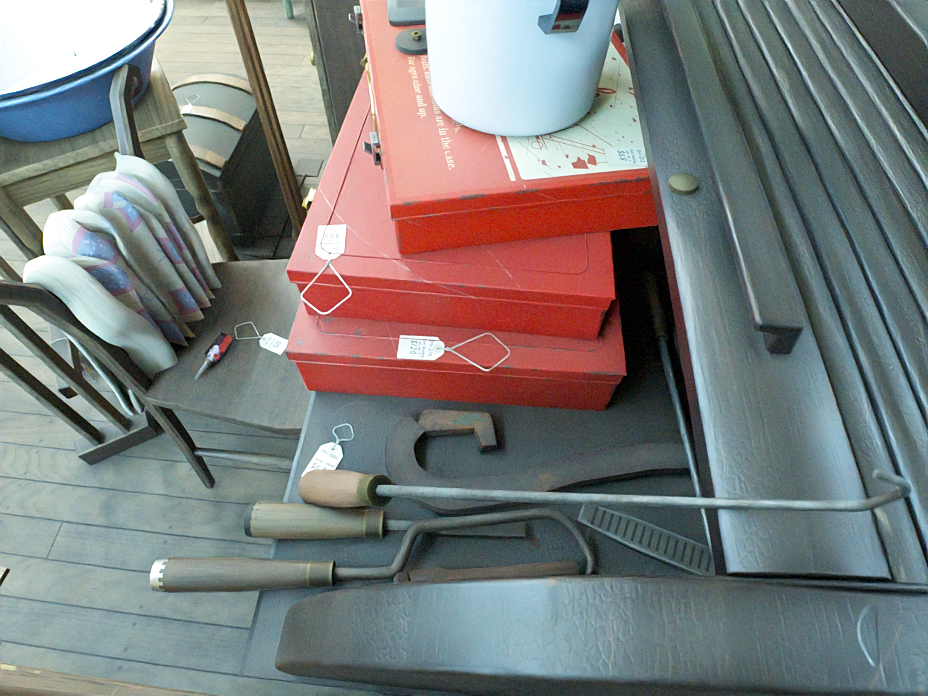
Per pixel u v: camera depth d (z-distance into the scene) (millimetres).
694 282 266
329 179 513
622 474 483
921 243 287
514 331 489
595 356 480
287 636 303
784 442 213
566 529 468
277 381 902
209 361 901
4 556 1164
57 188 918
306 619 283
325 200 496
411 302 471
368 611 242
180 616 1106
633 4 434
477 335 491
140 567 1159
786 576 190
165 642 1078
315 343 485
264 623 424
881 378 238
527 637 194
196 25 2515
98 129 904
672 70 371
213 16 2566
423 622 219
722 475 211
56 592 1125
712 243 278
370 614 240
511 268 450
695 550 448
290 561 434
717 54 395
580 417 529
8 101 743
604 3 380
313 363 497
